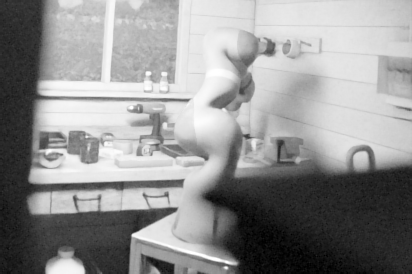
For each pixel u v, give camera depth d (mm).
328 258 224
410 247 216
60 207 2151
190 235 1859
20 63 310
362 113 2286
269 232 246
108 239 2814
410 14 2040
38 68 313
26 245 307
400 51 2025
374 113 2230
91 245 2784
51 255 2715
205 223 1857
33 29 313
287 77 2803
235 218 262
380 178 303
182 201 1942
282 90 2835
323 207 251
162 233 1925
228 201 297
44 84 314
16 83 309
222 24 3080
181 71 2990
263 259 236
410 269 183
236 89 2060
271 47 2872
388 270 177
